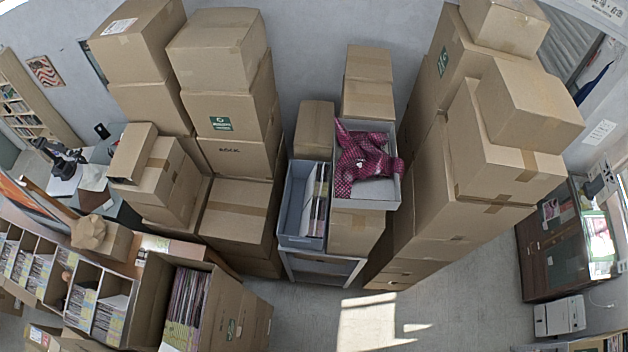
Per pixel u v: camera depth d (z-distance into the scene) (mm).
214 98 1098
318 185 1419
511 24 676
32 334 1287
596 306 1515
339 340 2066
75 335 1046
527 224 2256
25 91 1649
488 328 2054
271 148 1495
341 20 1290
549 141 621
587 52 1755
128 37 844
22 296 1225
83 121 2227
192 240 1596
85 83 1775
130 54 914
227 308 1015
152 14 891
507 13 650
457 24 834
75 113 2123
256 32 1028
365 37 1358
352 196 974
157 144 1245
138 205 1261
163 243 1452
